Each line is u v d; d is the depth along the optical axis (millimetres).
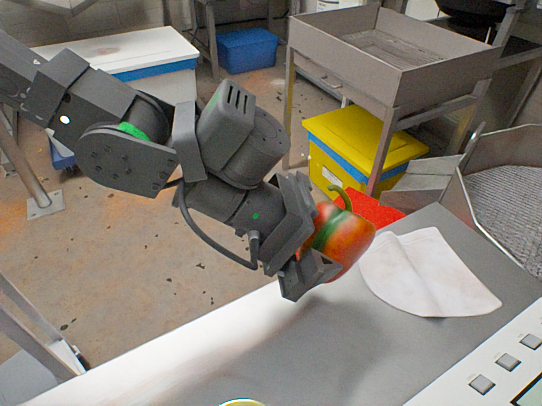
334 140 1627
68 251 1582
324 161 1761
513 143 896
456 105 1302
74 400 355
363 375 377
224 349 397
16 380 876
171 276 1490
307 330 415
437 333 413
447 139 2261
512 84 1792
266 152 264
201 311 1371
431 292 451
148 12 2786
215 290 1442
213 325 418
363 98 1246
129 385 366
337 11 1549
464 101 1327
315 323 421
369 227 352
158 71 1826
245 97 278
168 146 286
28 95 240
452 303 441
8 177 1970
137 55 1821
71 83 245
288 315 429
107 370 377
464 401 313
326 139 1632
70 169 1939
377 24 1694
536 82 1690
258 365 384
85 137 249
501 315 430
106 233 1665
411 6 2158
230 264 1541
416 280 453
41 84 235
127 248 1599
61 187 1910
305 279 311
